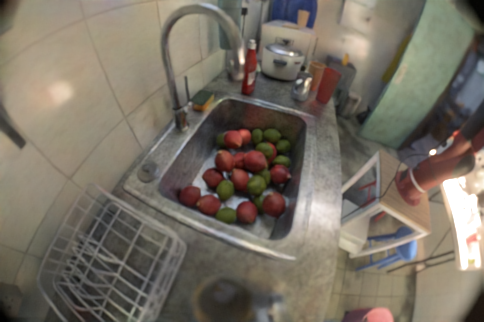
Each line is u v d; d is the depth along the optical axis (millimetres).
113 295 212
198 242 310
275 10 1101
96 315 160
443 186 555
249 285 260
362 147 1728
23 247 116
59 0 87
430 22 493
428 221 419
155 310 212
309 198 375
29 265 120
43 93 141
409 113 1277
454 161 274
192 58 525
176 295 238
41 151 163
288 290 251
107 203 343
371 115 1543
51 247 163
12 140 98
